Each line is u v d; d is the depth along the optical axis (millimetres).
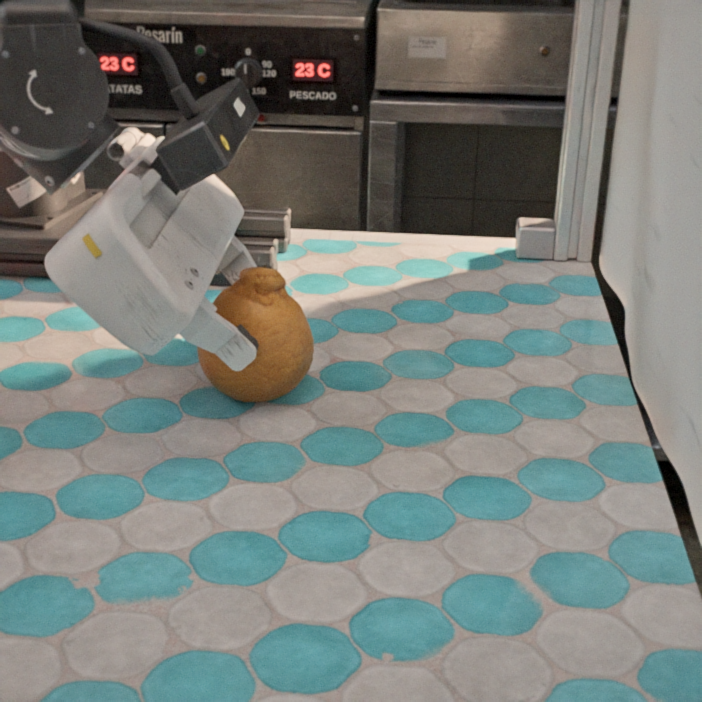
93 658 461
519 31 1598
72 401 667
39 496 572
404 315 795
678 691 449
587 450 624
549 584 512
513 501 575
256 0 1707
